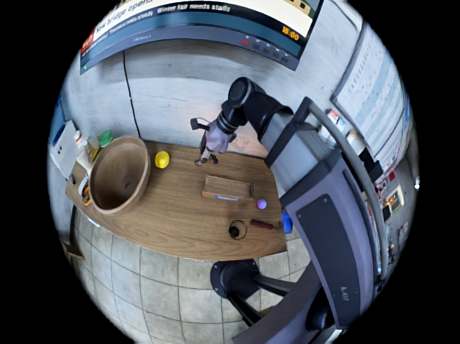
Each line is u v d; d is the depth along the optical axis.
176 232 0.326
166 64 0.260
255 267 0.891
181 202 0.388
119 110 0.332
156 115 0.403
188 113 0.419
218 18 0.115
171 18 0.093
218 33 0.141
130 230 0.264
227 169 0.524
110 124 0.367
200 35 0.139
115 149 0.303
